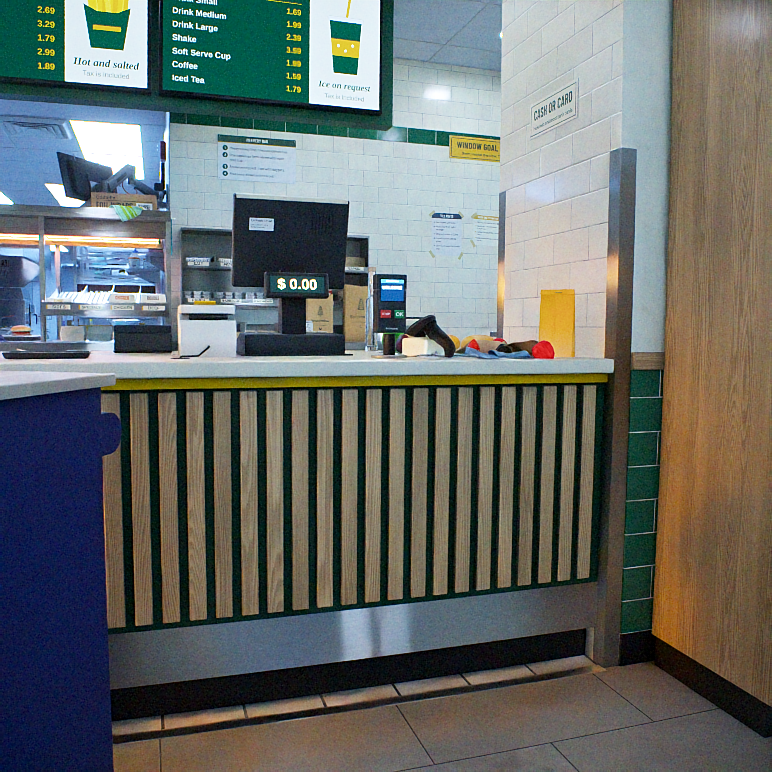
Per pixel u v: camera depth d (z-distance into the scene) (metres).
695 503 1.952
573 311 2.104
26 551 1.032
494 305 4.978
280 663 1.854
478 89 4.822
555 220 2.330
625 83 1.980
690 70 1.935
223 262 4.215
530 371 1.959
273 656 1.847
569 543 2.070
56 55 3.197
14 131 6.288
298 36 3.512
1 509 0.981
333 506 1.869
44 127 6.249
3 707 0.987
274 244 2.122
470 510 1.968
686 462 1.985
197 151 4.317
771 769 1.596
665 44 2.010
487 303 4.961
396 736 1.744
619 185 1.999
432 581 1.958
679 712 1.852
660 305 2.069
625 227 2.012
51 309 3.437
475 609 2.011
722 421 1.853
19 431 1.013
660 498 2.091
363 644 1.919
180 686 1.830
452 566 1.984
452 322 4.894
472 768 1.614
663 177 2.040
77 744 1.154
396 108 4.663
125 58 3.285
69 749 1.133
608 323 2.062
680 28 1.966
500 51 4.504
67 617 1.127
